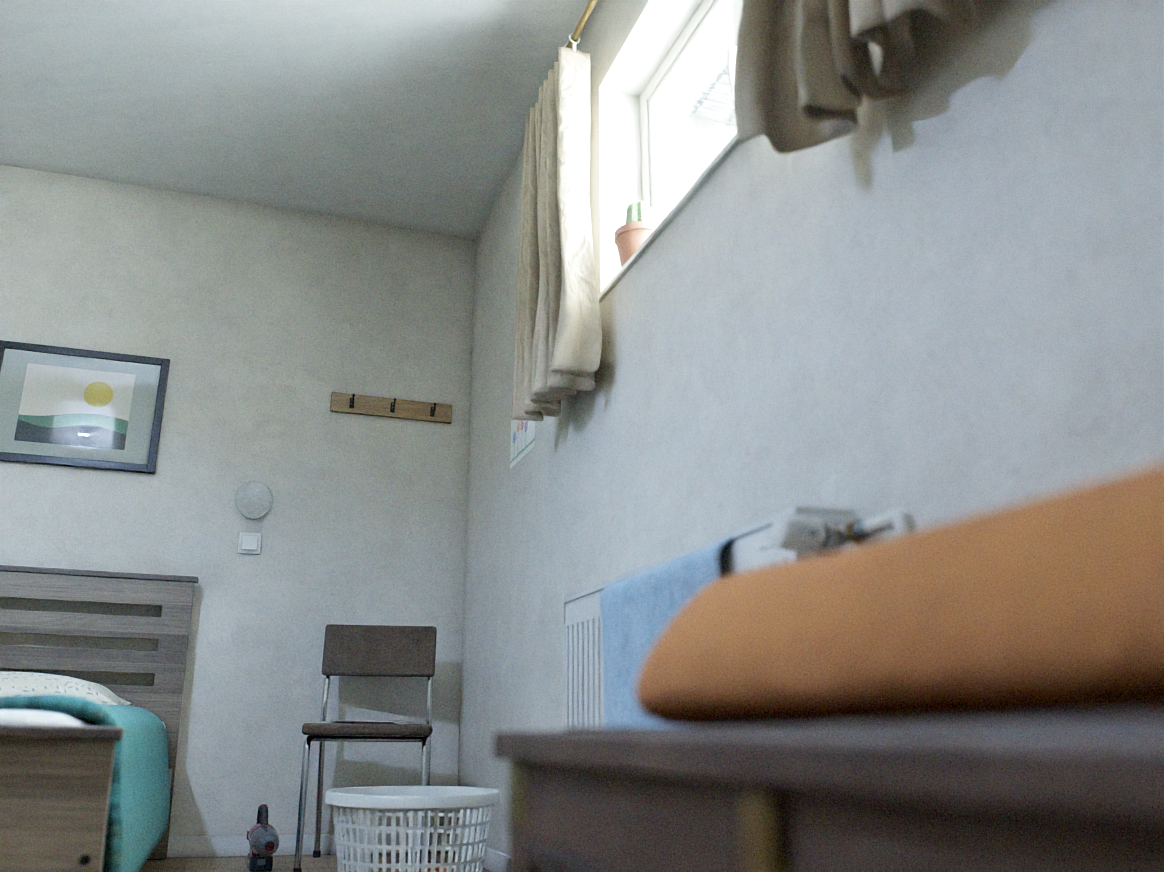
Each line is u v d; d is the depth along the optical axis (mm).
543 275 2623
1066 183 1059
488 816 2463
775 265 1682
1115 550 380
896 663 463
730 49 2100
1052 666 377
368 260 4091
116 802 1540
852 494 1396
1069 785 254
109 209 3775
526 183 2945
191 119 3424
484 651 3400
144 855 1961
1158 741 230
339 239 4073
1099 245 1007
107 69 3147
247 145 3586
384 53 3098
